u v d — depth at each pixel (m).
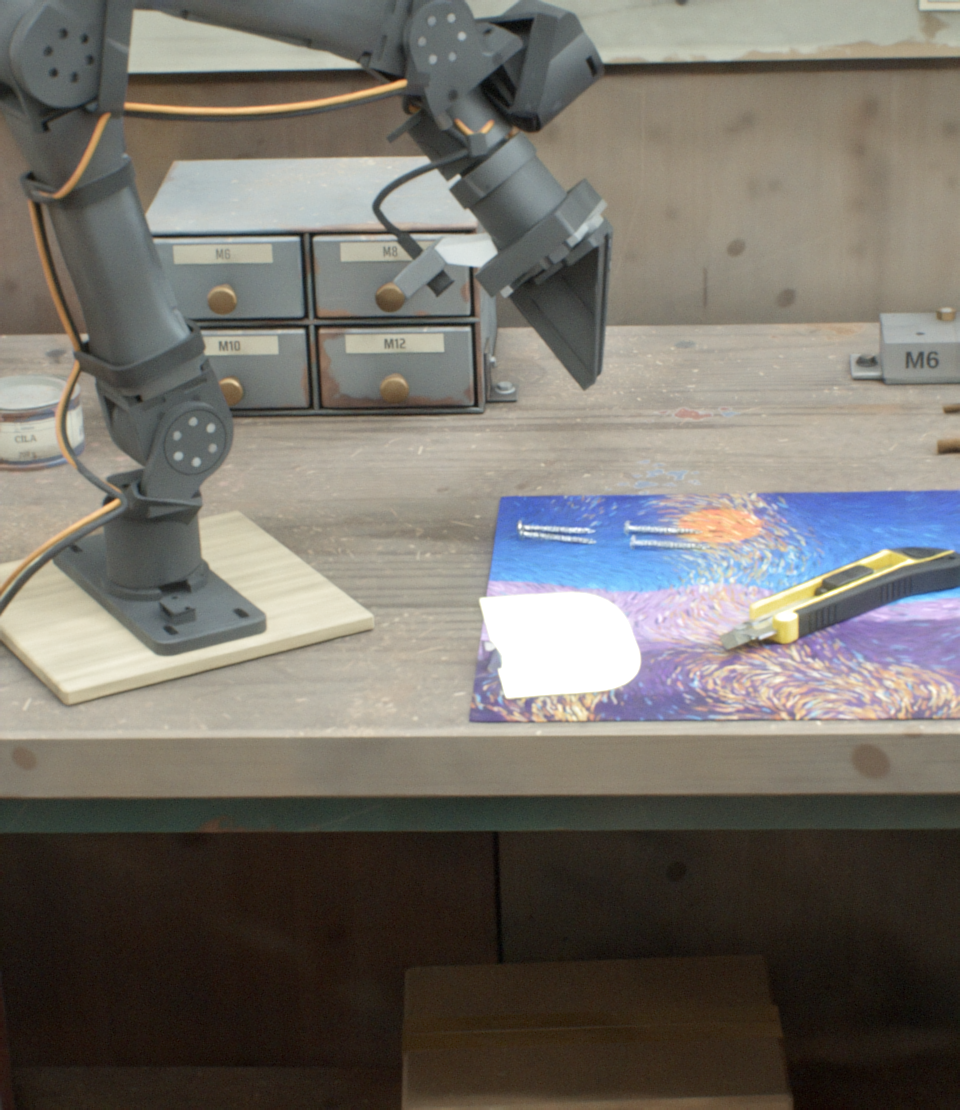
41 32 1.831
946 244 2.536
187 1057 2.874
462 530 2.156
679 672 1.933
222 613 1.987
